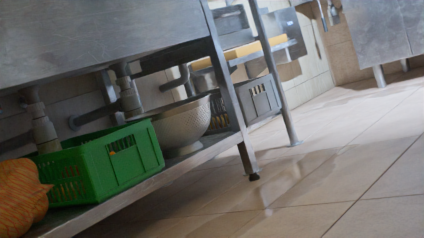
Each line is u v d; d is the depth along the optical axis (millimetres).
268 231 1542
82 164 1553
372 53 3422
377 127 2427
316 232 1424
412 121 2333
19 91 1812
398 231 1273
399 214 1372
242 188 2102
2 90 1656
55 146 1836
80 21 1623
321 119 3067
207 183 2370
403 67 3928
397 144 2039
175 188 2468
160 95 2828
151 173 1749
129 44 1759
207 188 2279
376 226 1342
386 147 2045
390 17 3306
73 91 2413
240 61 2855
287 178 2043
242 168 2450
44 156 1637
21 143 1912
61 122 2338
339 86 4281
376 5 3334
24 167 1507
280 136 2939
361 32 3427
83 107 2440
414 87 3165
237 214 1791
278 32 3543
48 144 1823
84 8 1643
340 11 4056
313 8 4290
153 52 2210
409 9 3235
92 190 1558
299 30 3714
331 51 4299
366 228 1349
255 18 2534
